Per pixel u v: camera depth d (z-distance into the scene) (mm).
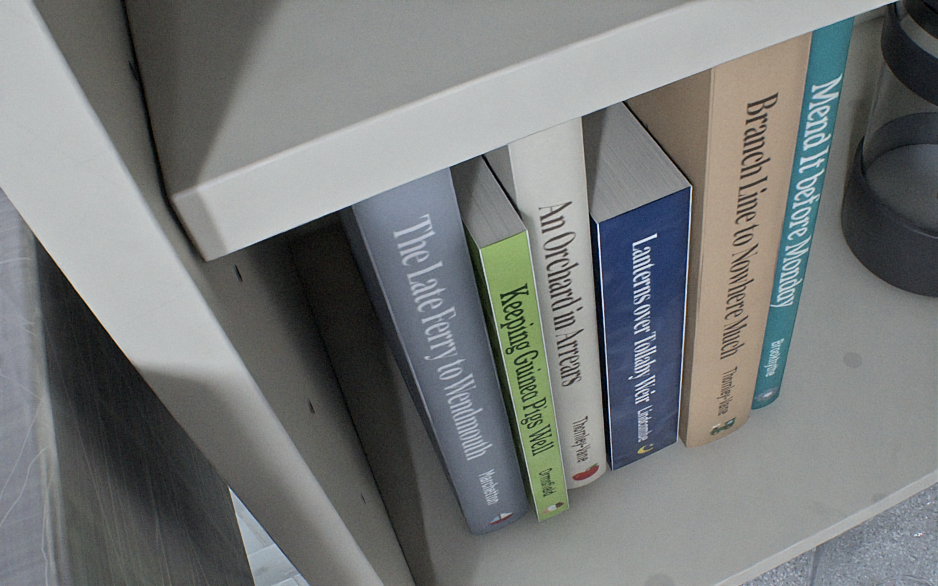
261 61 177
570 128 268
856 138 559
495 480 395
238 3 191
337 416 380
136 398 199
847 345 468
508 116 173
